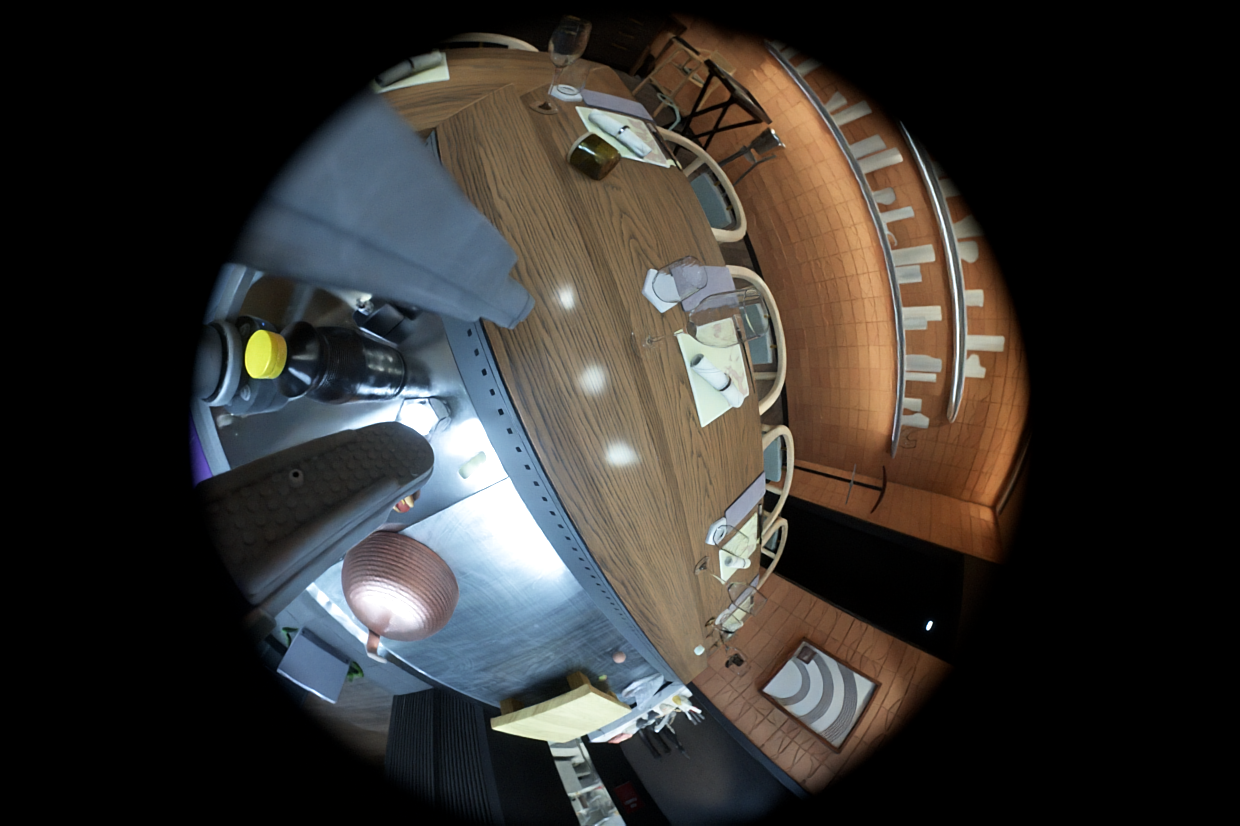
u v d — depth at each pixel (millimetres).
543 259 267
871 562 1430
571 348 306
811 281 1327
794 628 820
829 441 1776
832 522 1926
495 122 162
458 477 323
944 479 678
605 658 543
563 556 413
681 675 705
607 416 345
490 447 342
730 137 965
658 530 428
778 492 1092
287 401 153
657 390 434
